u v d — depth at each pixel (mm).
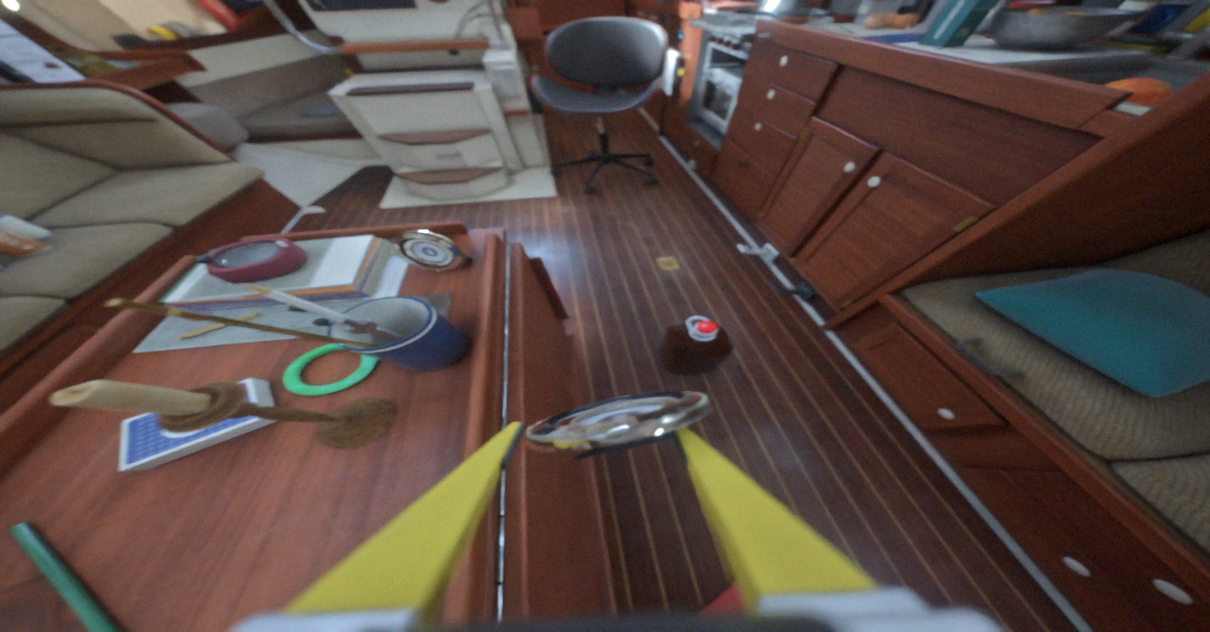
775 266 1415
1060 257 797
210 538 245
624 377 1049
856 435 907
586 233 1621
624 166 1931
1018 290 682
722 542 95
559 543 338
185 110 1634
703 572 709
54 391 314
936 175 710
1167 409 577
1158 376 541
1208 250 707
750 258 1458
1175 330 561
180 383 339
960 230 676
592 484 591
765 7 1358
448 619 193
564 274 1407
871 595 72
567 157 2275
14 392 818
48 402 310
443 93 1602
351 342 271
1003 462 720
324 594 72
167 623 213
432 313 293
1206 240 712
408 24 1734
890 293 878
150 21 1967
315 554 237
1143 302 597
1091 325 598
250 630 64
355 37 1752
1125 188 557
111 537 246
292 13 2447
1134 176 528
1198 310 577
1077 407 602
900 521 766
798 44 979
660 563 721
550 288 669
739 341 1140
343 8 1648
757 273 1387
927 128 712
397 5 1660
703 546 741
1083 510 593
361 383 335
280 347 369
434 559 81
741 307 1252
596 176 2059
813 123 995
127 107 1206
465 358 354
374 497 262
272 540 243
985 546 731
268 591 223
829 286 1099
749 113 1303
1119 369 568
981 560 714
